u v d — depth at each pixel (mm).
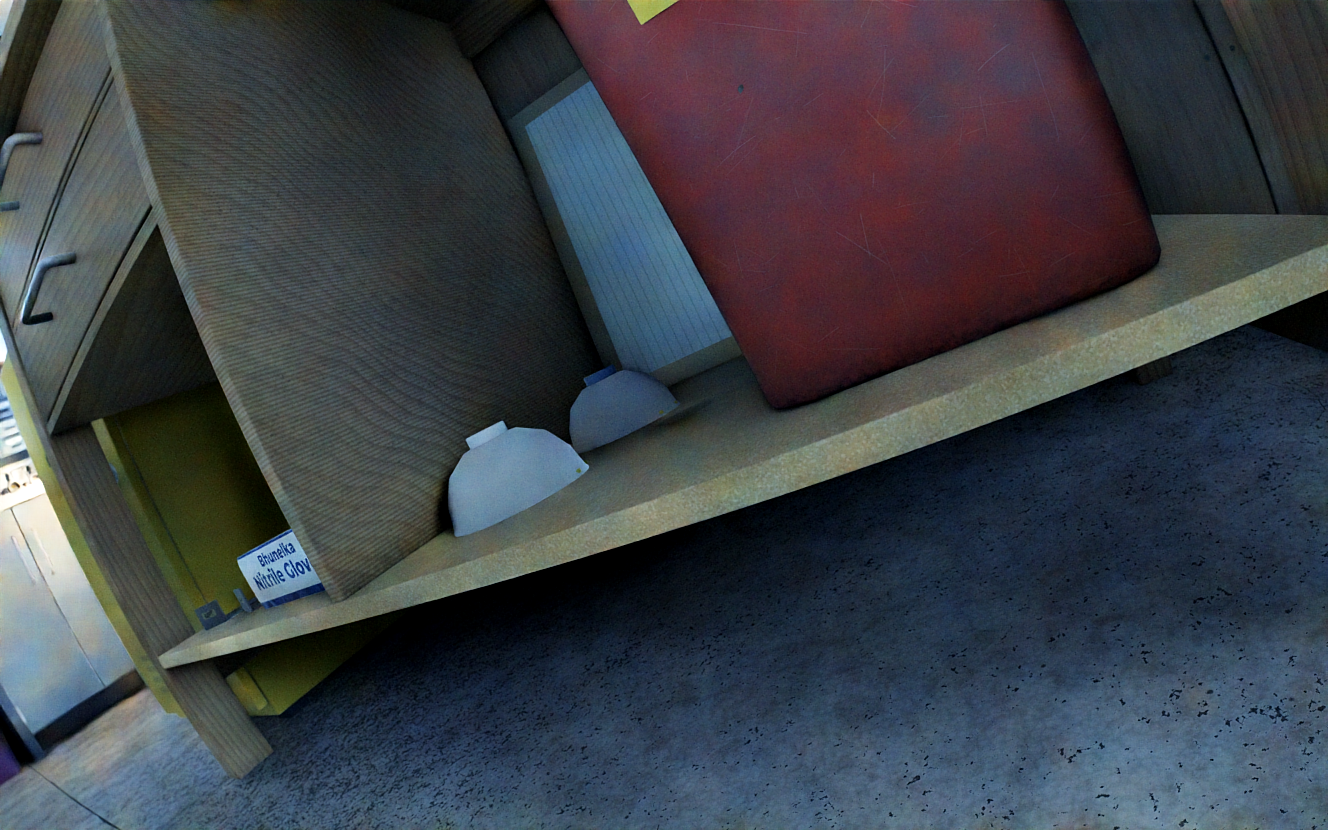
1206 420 471
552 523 354
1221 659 254
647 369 834
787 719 413
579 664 653
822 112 280
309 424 448
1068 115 237
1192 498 390
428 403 568
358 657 1056
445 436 573
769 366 341
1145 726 250
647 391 598
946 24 243
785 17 268
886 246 293
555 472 461
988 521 534
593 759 467
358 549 450
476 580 362
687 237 337
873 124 274
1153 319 199
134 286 455
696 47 290
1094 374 214
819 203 298
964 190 269
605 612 768
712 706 471
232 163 442
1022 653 355
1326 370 412
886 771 322
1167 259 258
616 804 399
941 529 566
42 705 1480
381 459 500
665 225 788
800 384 336
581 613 801
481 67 869
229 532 885
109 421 759
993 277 278
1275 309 178
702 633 600
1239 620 268
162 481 810
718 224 321
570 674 638
